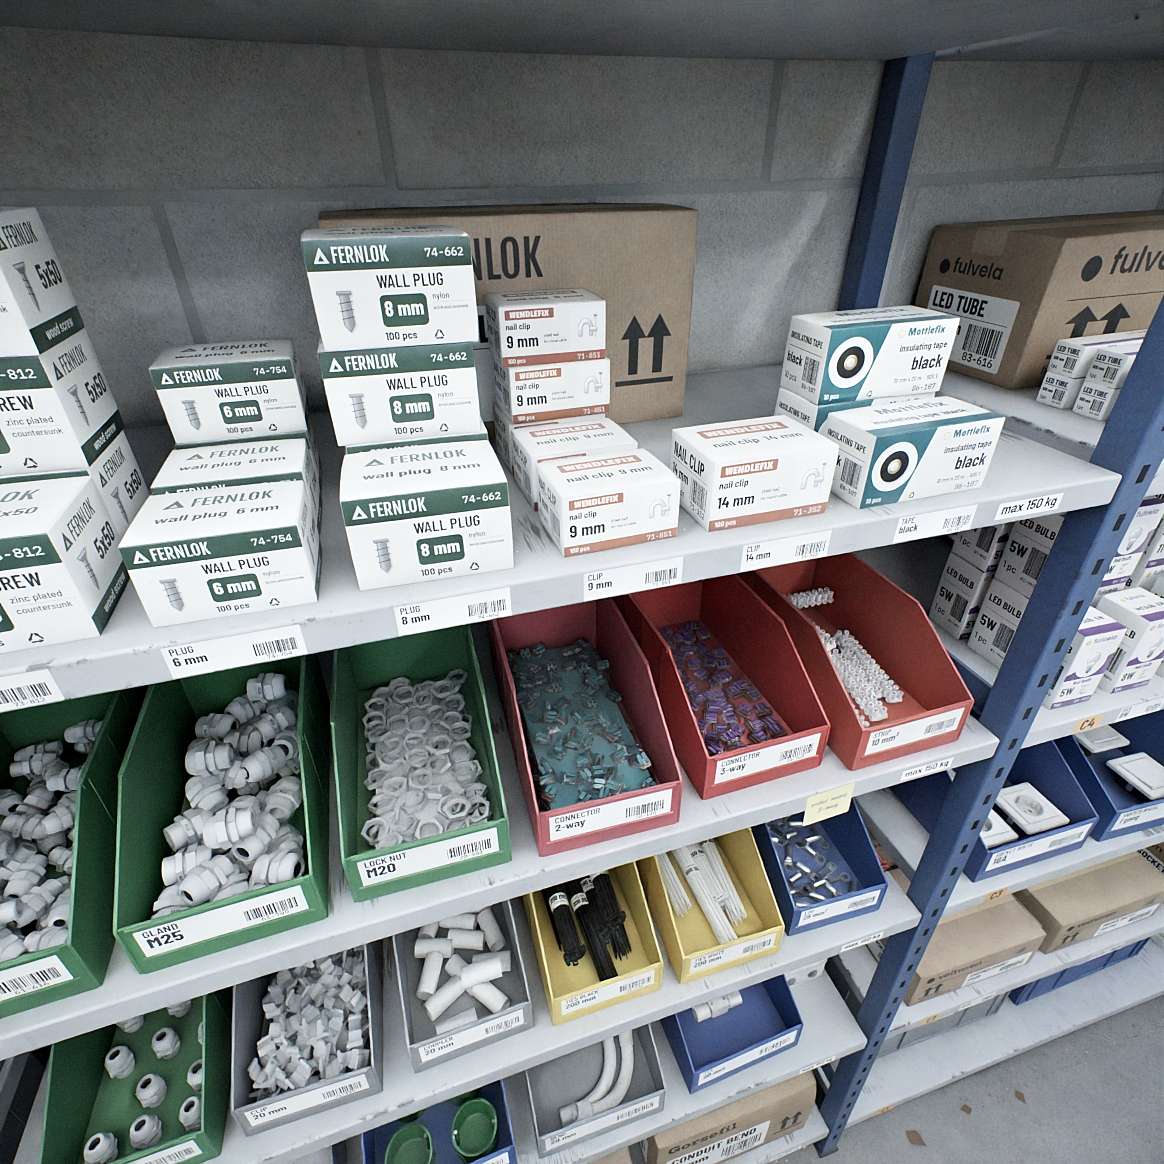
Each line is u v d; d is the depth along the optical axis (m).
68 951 0.538
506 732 0.809
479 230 0.605
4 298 0.397
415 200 0.723
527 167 0.738
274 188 0.682
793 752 0.727
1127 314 0.823
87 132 0.620
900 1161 1.445
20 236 0.417
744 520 0.533
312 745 0.682
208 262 0.695
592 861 0.669
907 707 0.832
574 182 0.760
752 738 0.785
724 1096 1.118
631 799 0.654
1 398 0.424
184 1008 0.870
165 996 0.575
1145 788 1.122
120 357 0.714
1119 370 0.709
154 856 0.631
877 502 0.563
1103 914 1.288
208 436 0.541
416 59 0.663
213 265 0.697
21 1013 0.555
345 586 0.467
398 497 0.433
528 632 0.888
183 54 0.613
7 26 0.575
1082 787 1.097
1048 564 0.699
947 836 0.909
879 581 0.867
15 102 0.598
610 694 0.797
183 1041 0.852
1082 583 0.678
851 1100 1.324
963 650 0.936
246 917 0.579
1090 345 0.736
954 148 0.879
